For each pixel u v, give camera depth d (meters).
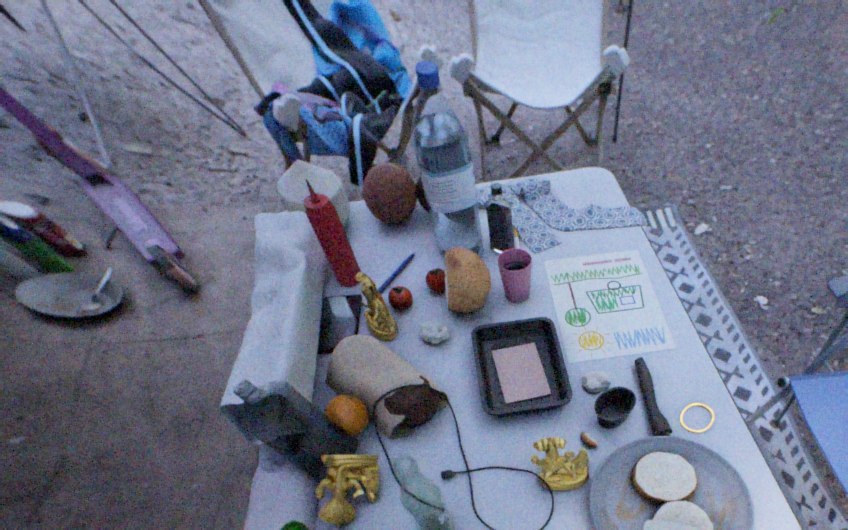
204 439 1.695
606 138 2.582
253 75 1.931
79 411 1.752
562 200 1.191
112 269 2.024
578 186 1.218
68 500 1.590
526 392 0.903
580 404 0.894
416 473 0.827
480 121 2.182
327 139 1.808
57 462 1.657
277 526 0.733
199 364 1.862
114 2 2.237
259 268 0.994
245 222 2.270
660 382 0.916
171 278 2.083
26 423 1.726
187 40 2.854
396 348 0.965
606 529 0.760
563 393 0.888
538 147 2.093
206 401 1.778
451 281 0.919
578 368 0.935
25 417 1.736
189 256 2.153
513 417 0.881
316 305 0.977
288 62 1.984
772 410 1.719
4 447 1.684
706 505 0.786
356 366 0.856
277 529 0.732
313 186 1.041
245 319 1.972
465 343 0.970
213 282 2.080
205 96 2.678
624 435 0.859
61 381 1.813
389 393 0.819
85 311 1.974
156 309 1.999
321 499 0.806
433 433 0.866
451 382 0.922
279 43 1.973
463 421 0.878
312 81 1.986
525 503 0.797
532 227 1.137
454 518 0.786
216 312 1.994
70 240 2.084
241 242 2.203
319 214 0.913
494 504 0.797
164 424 1.729
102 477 1.630
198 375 1.837
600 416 0.832
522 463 0.834
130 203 2.132
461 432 0.867
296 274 0.923
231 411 0.795
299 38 2.002
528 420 0.878
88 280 2.023
